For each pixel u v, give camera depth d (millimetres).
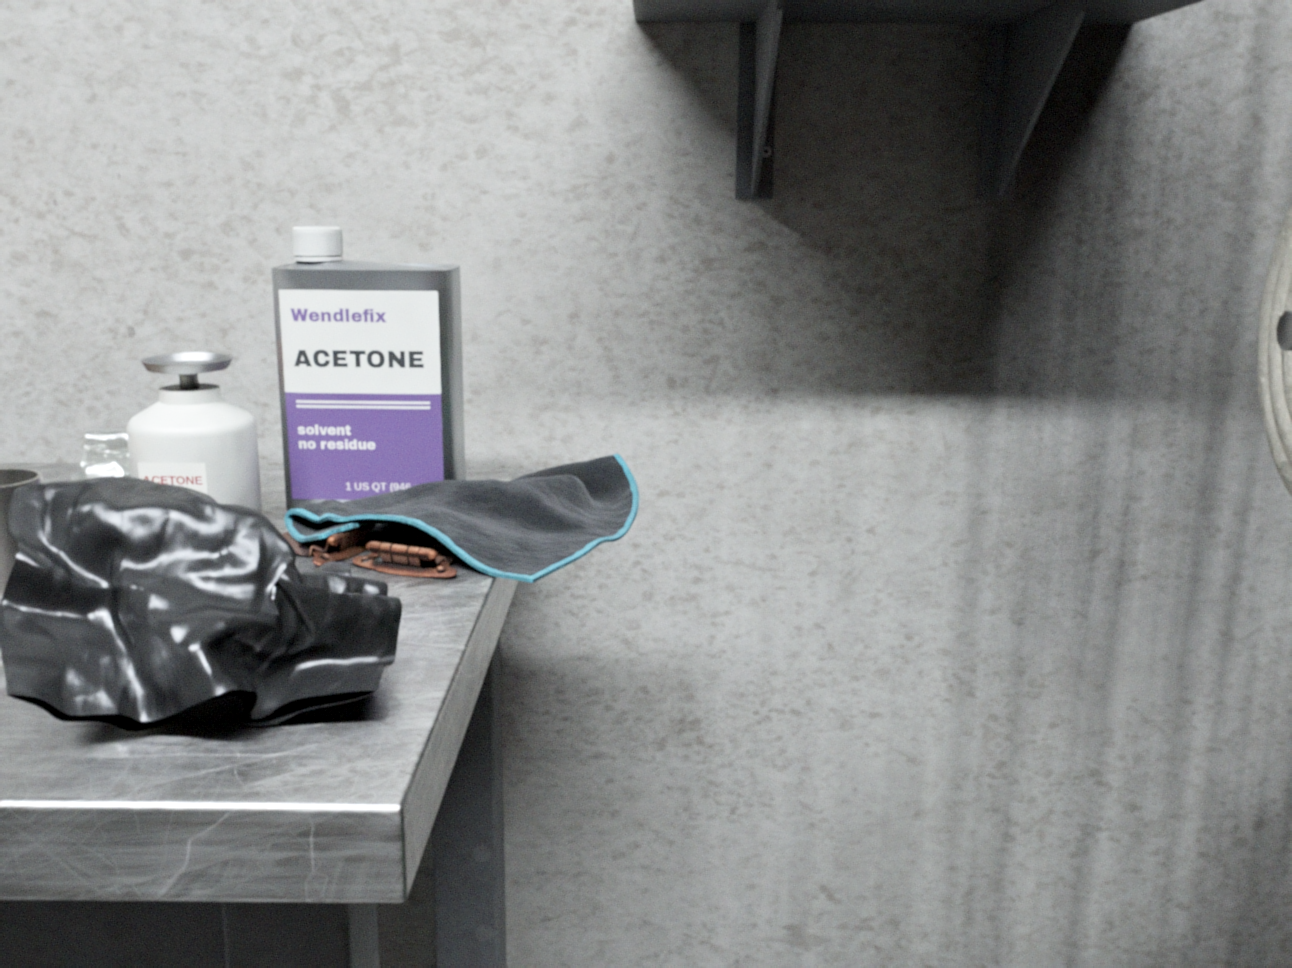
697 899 1085
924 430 984
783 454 990
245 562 531
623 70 922
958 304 960
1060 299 959
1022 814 1063
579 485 835
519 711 1045
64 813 452
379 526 807
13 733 506
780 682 1036
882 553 1009
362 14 914
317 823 452
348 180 943
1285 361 673
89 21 917
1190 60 916
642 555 1011
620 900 1086
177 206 948
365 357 802
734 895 1084
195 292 964
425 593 679
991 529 1003
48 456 996
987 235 948
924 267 954
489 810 957
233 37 919
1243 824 1063
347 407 810
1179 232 946
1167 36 913
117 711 493
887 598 1018
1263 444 984
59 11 916
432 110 930
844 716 1043
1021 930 1089
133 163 941
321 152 938
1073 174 935
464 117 931
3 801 453
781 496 998
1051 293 958
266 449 993
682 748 1051
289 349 803
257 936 497
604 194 943
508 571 708
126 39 920
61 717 488
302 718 522
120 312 968
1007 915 1086
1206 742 1045
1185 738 1045
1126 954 1094
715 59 919
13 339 974
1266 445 984
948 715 1042
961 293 958
